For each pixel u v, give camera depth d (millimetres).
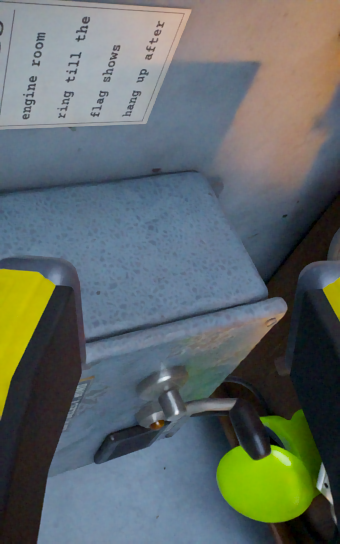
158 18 284
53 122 314
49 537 705
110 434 432
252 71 344
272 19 315
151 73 312
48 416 81
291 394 626
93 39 279
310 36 338
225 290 348
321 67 366
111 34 281
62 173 354
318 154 454
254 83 354
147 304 326
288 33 329
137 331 313
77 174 360
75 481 751
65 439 398
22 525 66
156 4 277
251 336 367
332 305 86
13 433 66
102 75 300
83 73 294
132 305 323
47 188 353
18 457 64
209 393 449
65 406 90
